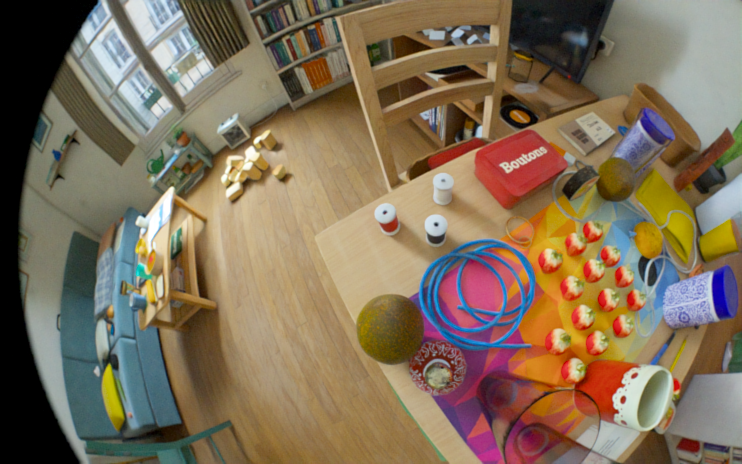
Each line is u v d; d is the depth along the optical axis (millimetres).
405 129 1407
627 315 269
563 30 435
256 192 1281
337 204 1212
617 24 343
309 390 867
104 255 555
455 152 571
